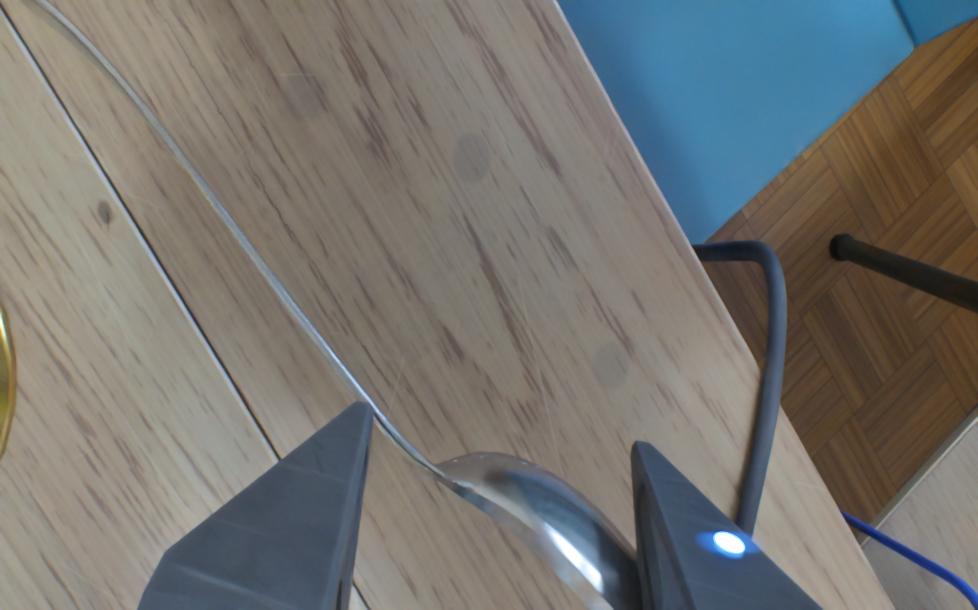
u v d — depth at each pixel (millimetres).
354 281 263
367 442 160
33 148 253
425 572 267
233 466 261
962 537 605
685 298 274
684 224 581
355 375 264
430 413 266
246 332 260
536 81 267
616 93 575
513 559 270
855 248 997
